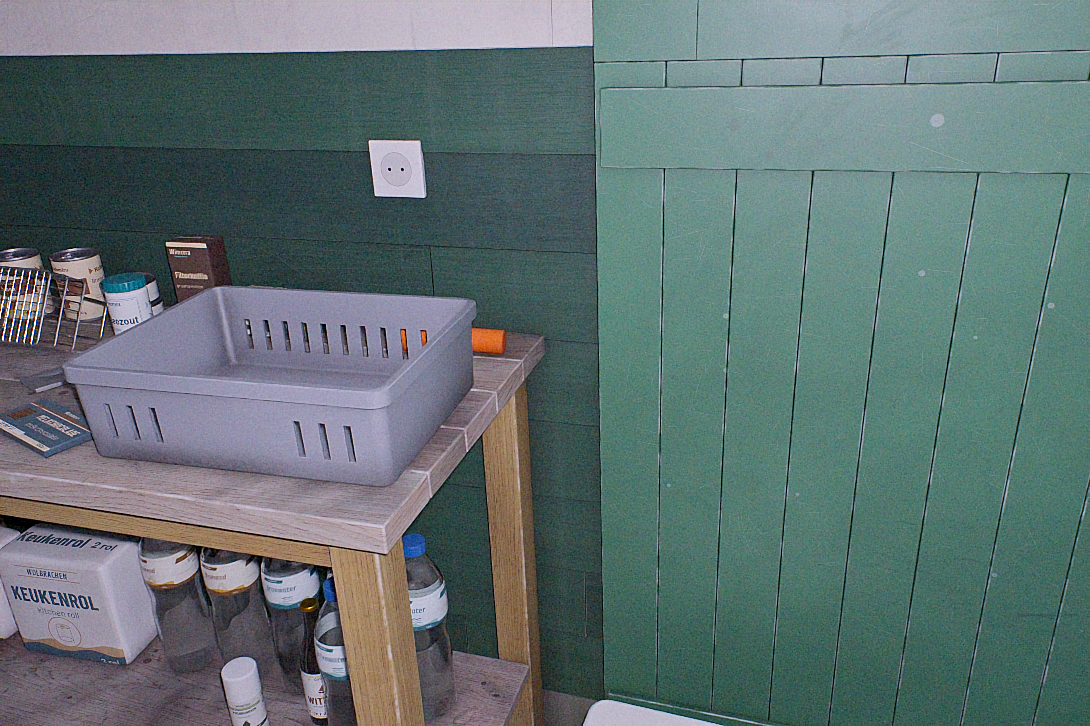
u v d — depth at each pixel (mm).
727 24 1048
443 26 1205
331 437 929
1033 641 1247
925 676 1321
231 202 1423
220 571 1435
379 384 1185
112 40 1367
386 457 928
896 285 1109
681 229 1161
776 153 1077
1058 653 1243
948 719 1339
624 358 1261
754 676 1416
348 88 1286
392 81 1262
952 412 1151
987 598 1241
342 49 1261
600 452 1336
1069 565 1190
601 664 1580
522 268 1318
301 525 908
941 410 1155
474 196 1294
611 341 1256
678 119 1095
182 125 1392
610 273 1216
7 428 1093
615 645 1476
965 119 1003
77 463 1023
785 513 1283
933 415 1160
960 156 1019
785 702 1418
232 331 1255
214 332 1234
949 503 1202
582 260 1285
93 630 1544
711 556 1350
